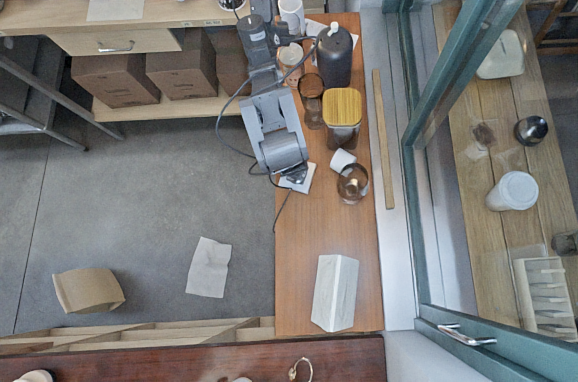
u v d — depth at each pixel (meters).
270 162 0.467
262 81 0.530
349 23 0.982
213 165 1.879
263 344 0.780
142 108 1.703
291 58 0.827
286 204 0.838
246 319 1.560
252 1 0.636
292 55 0.831
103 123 1.757
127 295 1.696
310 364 0.750
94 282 1.558
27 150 1.911
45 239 1.774
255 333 1.197
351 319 0.667
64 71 2.053
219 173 1.867
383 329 0.759
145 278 1.718
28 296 1.698
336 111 0.731
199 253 1.738
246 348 0.778
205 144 1.914
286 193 0.845
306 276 0.791
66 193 1.841
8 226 1.794
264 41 0.628
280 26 0.716
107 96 1.592
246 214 1.803
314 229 0.820
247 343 0.793
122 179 1.861
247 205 1.817
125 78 1.485
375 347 0.776
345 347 0.777
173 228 1.786
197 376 0.763
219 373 0.764
